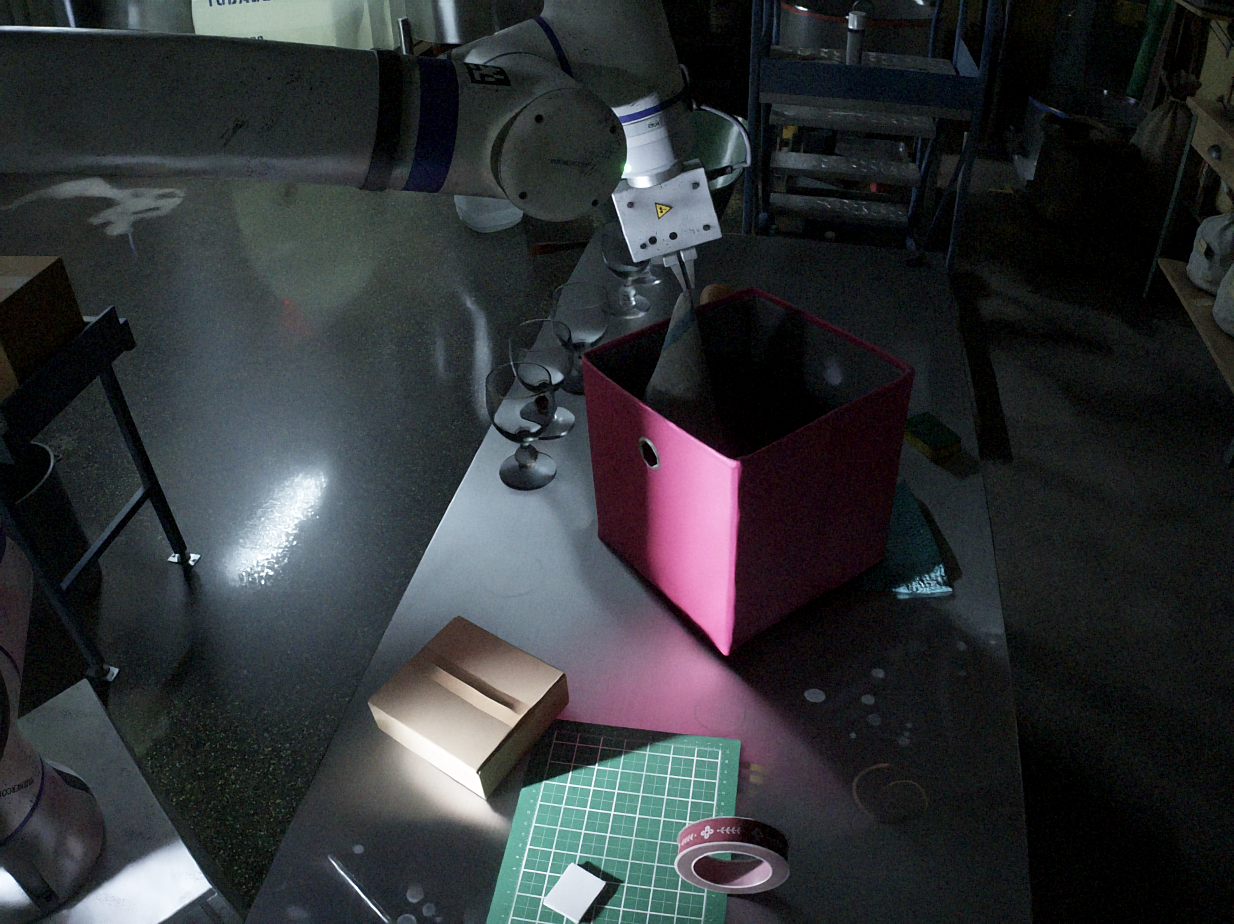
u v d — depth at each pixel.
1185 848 1.641
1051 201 3.901
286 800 1.816
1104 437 2.723
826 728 0.964
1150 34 4.123
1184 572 2.254
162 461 2.734
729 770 0.924
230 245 3.981
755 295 1.161
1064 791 1.778
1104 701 1.951
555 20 0.743
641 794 0.905
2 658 0.811
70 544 2.168
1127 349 3.131
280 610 2.242
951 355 1.541
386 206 4.236
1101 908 1.564
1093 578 2.255
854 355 1.054
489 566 1.170
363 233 4.002
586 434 1.384
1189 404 2.857
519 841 0.865
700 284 1.751
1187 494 2.499
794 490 0.946
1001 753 0.926
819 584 1.078
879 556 1.134
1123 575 2.258
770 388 1.204
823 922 0.792
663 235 0.892
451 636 1.008
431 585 1.145
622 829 0.874
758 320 1.176
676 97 0.795
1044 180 3.928
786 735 0.959
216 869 1.325
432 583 1.148
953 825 0.863
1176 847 1.645
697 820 0.880
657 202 0.871
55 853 0.808
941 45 3.454
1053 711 1.940
